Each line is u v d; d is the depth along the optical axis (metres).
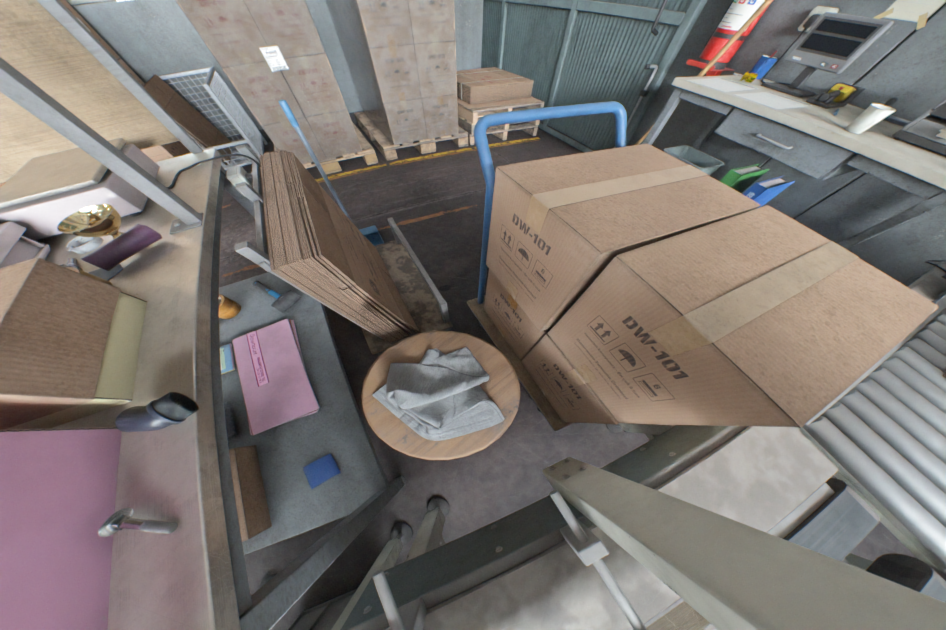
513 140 2.354
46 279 0.263
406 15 1.302
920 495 0.393
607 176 0.438
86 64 0.456
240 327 1.031
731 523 0.192
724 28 1.028
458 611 0.324
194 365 0.326
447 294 1.353
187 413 0.272
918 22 0.715
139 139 0.601
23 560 0.168
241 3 1.043
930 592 0.311
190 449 0.269
